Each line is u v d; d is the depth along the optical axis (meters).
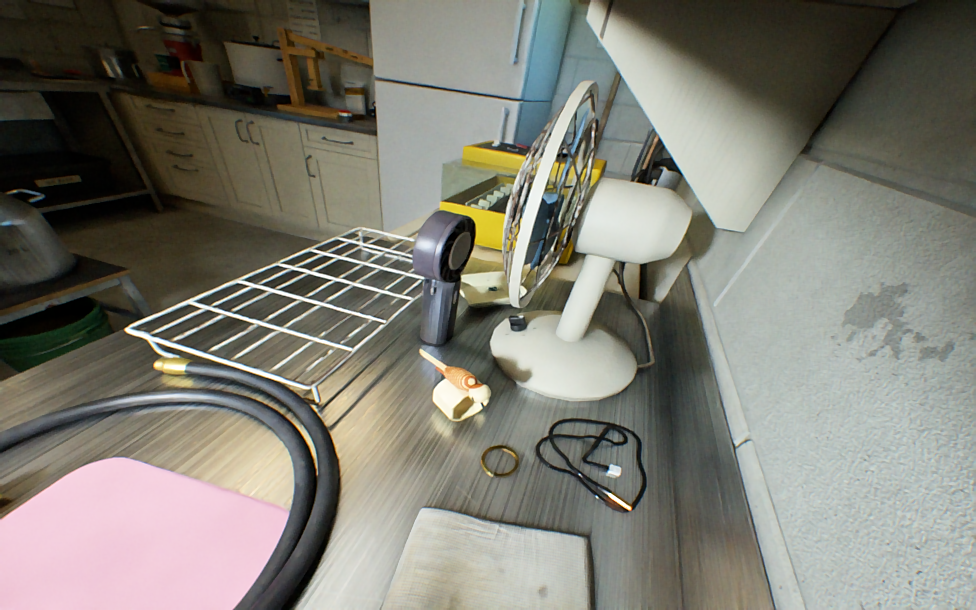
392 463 0.324
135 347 0.405
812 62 0.307
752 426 0.272
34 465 0.285
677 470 0.345
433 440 0.350
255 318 0.474
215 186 2.372
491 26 1.355
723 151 0.364
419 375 0.422
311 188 2.161
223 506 0.276
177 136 2.204
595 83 0.295
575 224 0.345
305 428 0.344
